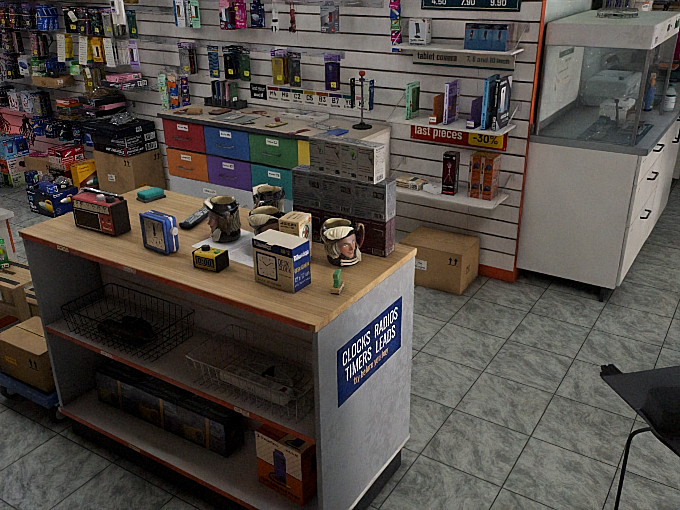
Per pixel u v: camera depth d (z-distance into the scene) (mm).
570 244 3731
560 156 3588
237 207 2269
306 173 2188
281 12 4216
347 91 4141
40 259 2484
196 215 2466
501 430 2762
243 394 2144
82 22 4909
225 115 4351
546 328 3506
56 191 5035
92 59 5042
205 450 2465
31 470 2589
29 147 5962
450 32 3655
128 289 2607
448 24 3646
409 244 3902
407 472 2544
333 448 2007
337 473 2067
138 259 2162
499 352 3299
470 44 3442
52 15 5195
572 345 3352
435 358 3255
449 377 3108
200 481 2333
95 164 5236
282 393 1968
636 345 3349
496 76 3514
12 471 2587
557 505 2390
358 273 2047
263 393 2102
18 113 6111
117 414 2667
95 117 5056
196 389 2172
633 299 3789
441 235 4012
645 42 3204
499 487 2470
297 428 1986
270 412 2057
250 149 4145
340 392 1967
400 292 2185
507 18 3467
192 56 4611
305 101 4332
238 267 2097
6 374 2887
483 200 3703
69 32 5015
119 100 5176
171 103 4913
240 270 2077
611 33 3268
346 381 1985
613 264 3641
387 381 2248
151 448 2480
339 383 1949
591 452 2639
